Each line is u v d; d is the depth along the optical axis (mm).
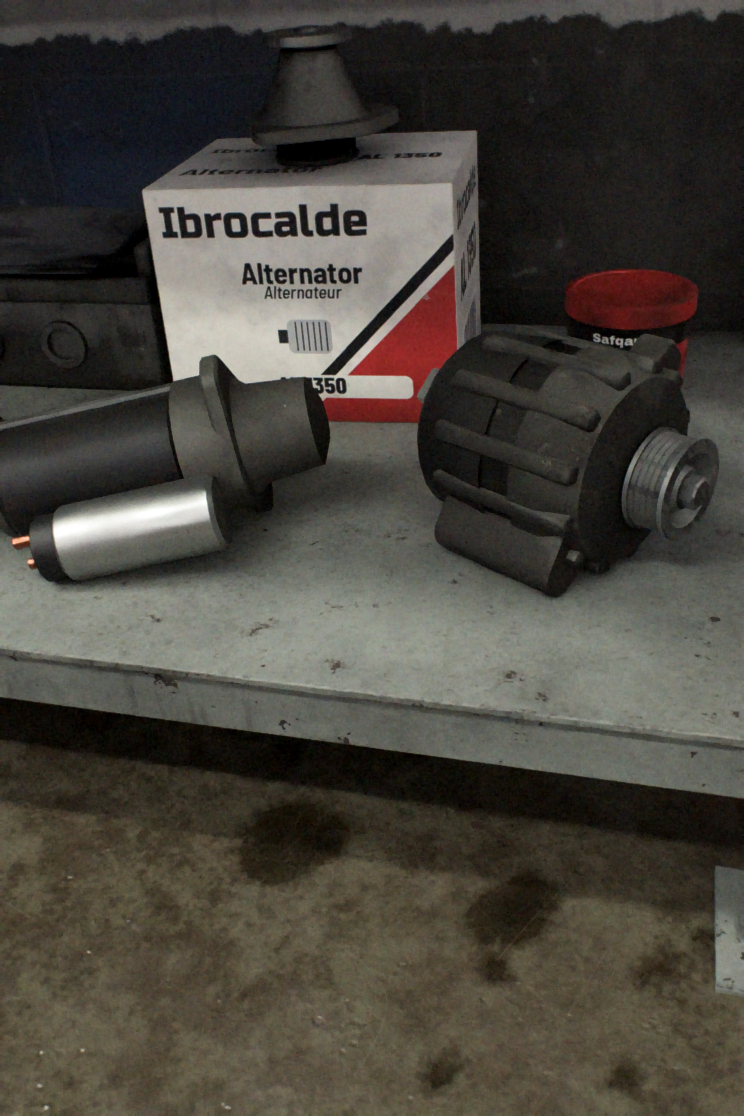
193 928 656
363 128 803
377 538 715
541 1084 557
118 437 683
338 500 764
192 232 813
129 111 1054
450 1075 564
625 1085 554
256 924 655
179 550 664
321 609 648
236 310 841
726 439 808
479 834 706
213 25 990
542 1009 594
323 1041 586
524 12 918
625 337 831
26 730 825
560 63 932
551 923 643
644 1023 583
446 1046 578
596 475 599
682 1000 593
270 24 977
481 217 1020
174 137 1057
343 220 789
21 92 1073
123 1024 602
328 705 598
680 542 688
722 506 723
